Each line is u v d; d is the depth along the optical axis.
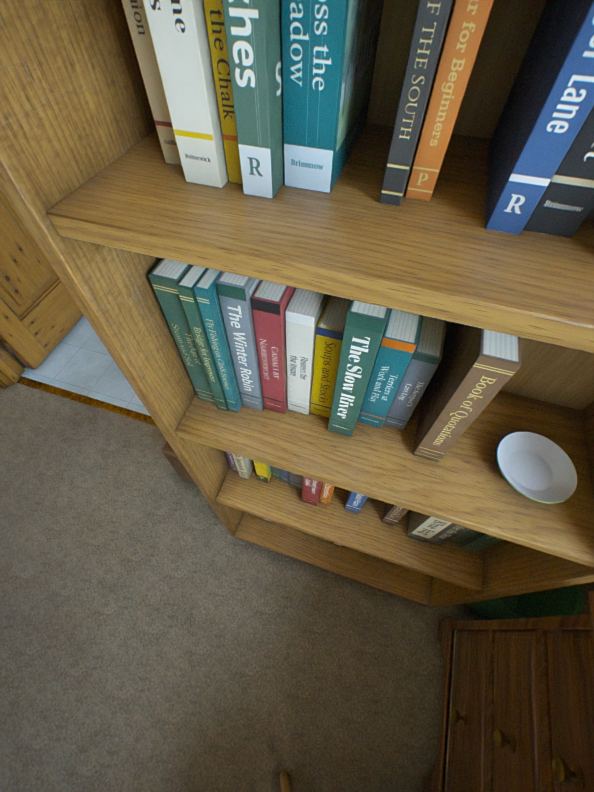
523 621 0.697
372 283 0.226
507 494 0.505
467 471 0.524
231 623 1.092
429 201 0.278
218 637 1.072
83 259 0.313
